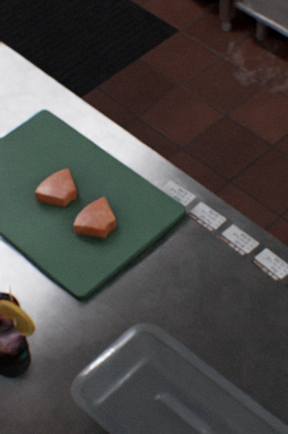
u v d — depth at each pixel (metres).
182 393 1.430
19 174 1.710
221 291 1.548
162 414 1.409
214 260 1.589
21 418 1.413
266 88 3.086
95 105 3.065
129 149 1.761
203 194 1.683
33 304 1.545
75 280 1.554
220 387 1.434
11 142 1.762
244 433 1.384
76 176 1.701
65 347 1.490
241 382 1.438
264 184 2.820
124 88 3.112
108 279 1.567
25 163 1.726
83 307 1.537
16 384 1.451
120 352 1.480
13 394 1.440
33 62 3.207
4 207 1.661
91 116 1.821
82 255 1.586
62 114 1.827
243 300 1.535
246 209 2.761
